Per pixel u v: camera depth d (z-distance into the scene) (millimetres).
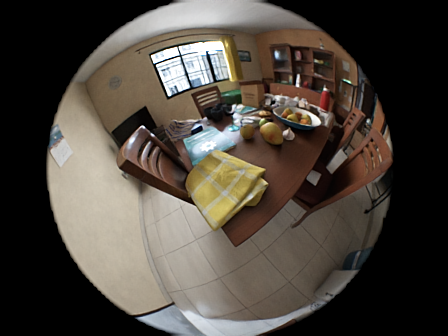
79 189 277
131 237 669
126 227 696
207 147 471
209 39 858
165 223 1008
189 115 1798
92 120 568
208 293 432
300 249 531
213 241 805
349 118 314
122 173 1085
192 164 417
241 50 1236
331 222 534
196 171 371
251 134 427
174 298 358
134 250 576
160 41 515
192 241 832
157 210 1149
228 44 986
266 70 1684
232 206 258
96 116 660
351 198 521
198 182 347
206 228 906
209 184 326
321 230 547
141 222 996
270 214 233
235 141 473
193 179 359
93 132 607
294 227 645
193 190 337
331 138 1240
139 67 725
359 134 983
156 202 1240
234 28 678
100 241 272
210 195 301
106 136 929
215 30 702
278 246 631
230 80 1701
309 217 689
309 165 290
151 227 988
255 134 479
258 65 1655
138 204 1172
